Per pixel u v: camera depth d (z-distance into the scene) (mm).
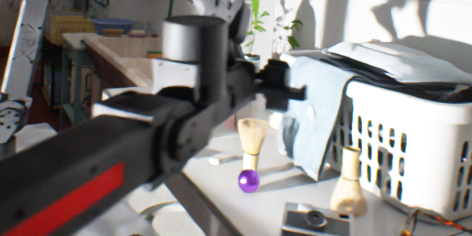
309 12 1658
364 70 1078
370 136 990
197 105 435
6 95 857
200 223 892
